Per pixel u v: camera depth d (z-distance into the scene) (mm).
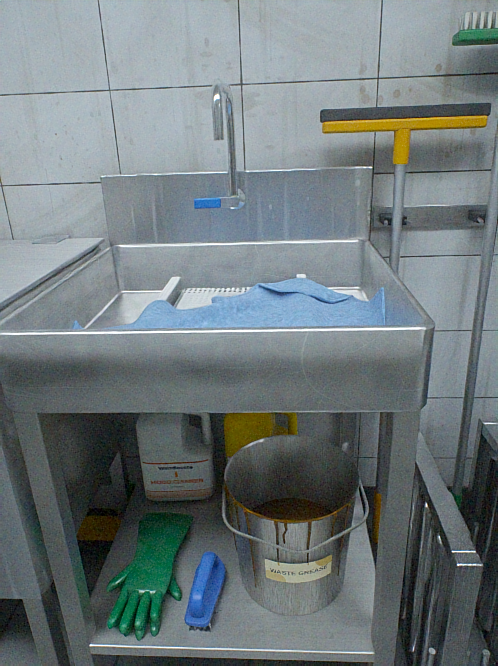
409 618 1076
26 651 1152
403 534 784
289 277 1190
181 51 1088
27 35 1093
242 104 1122
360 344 655
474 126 1032
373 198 1183
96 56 1101
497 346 1306
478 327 1180
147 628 952
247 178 1123
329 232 1159
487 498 1098
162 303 1006
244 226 1164
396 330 646
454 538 800
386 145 1137
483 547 1111
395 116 1036
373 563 1074
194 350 672
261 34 1068
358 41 1063
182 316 931
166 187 1140
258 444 1074
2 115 1158
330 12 1046
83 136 1166
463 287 1252
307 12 1048
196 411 708
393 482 748
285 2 1044
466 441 1285
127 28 1077
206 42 1079
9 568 868
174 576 1061
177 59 1095
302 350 663
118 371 690
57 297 887
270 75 1097
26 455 766
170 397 701
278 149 1153
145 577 1010
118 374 692
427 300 1269
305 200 1135
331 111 1039
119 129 1155
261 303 1035
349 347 658
